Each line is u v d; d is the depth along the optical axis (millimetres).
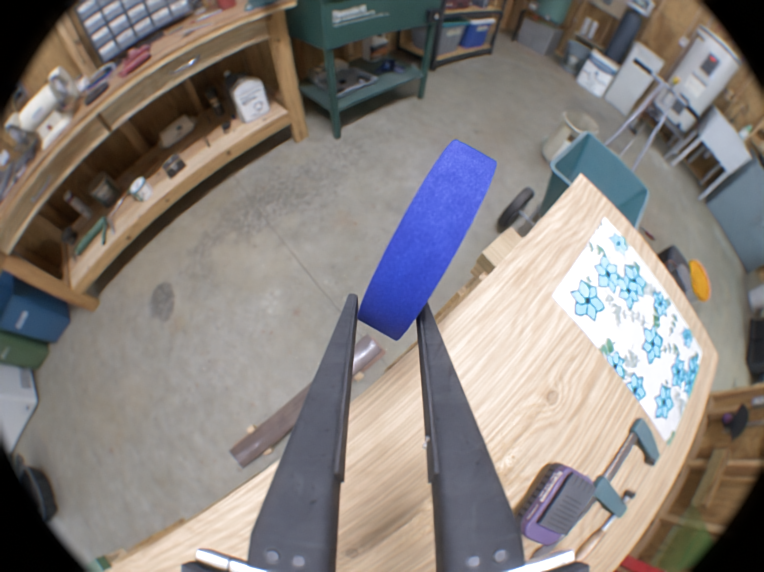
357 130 1605
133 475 816
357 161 1506
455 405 100
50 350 960
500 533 60
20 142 316
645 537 709
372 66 1579
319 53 1687
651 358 391
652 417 347
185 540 248
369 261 1288
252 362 1098
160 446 905
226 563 50
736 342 1194
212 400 1021
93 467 768
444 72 1950
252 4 693
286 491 71
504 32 2569
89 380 954
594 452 333
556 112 1876
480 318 411
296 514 65
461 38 1929
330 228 1342
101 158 1048
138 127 1138
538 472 326
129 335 1081
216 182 1433
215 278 1223
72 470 713
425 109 1719
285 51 1005
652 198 1627
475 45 2019
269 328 1155
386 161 1514
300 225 1342
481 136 1648
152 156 1213
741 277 1460
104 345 1041
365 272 1268
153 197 1102
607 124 1938
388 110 1695
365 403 361
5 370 584
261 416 1019
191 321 1140
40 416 774
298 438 88
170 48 609
